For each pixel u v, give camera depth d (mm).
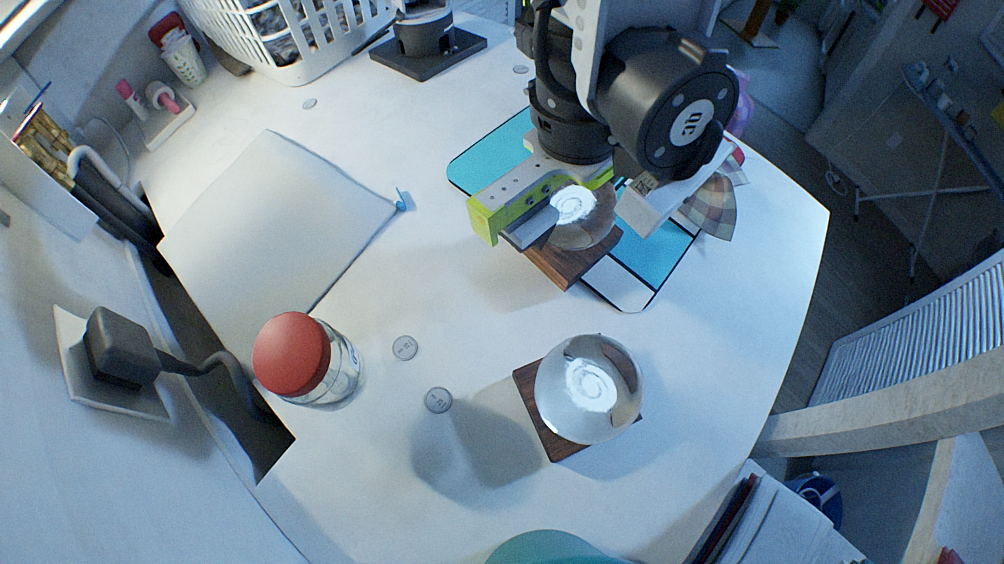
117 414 189
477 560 261
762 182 399
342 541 266
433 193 393
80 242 269
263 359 239
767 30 2322
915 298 1271
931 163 1009
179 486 200
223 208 402
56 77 305
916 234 1344
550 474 287
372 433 302
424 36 443
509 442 298
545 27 133
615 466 287
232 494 254
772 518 332
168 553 139
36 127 202
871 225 1454
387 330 337
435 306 344
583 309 340
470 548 265
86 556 82
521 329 334
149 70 509
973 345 403
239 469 287
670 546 257
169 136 487
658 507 271
